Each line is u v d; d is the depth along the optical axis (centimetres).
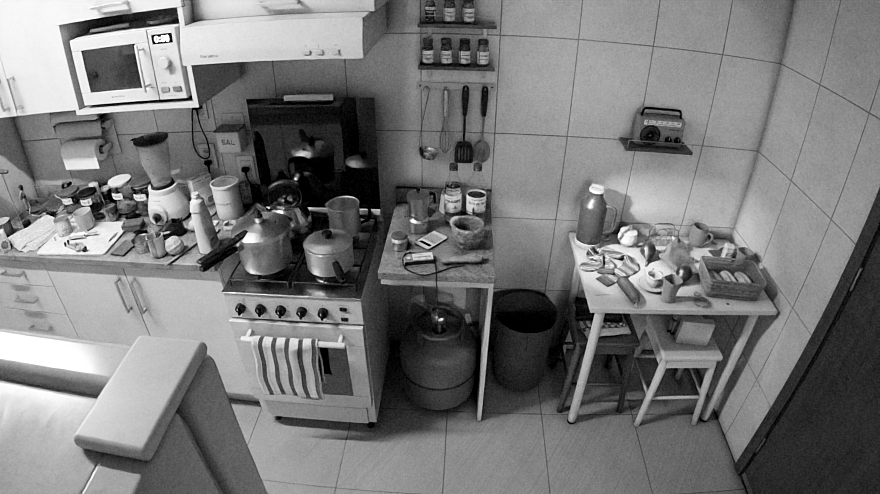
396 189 223.6
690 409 236.4
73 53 156.1
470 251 194.9
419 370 221.2
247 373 203.9
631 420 232.6
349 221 201.8
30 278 199.1
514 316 255.3
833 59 147.9
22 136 217.1
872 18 125.9
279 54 148.0
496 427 231.2
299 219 203.0
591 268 207.0
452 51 191.3
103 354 35.6
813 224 165.1
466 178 221.3
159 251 187.4
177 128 213.7
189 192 229.3
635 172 214.8
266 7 153.7
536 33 185.5
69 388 33.7
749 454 195.2
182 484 31.0
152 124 212.9
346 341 189.8
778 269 188.1
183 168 224.8
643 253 212.7
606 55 188.1
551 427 230.8
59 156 223.1
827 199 156.5
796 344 172.4
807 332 165.9
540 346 231.2
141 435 28.0
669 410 236.6
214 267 186.1
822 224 159.6
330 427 229.9
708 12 174.7
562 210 227.3
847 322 143.5
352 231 204.9
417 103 203.8
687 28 179.1
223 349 213.4
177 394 31.2
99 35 154.9
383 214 233.5
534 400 244.5
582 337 217.1
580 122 204.1
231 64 188.6
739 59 183.4
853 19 134.7
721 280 185.9
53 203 224.6
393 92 201.7
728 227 226.6
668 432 225.6
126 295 200.0
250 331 188.3
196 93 163.8
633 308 186.9
